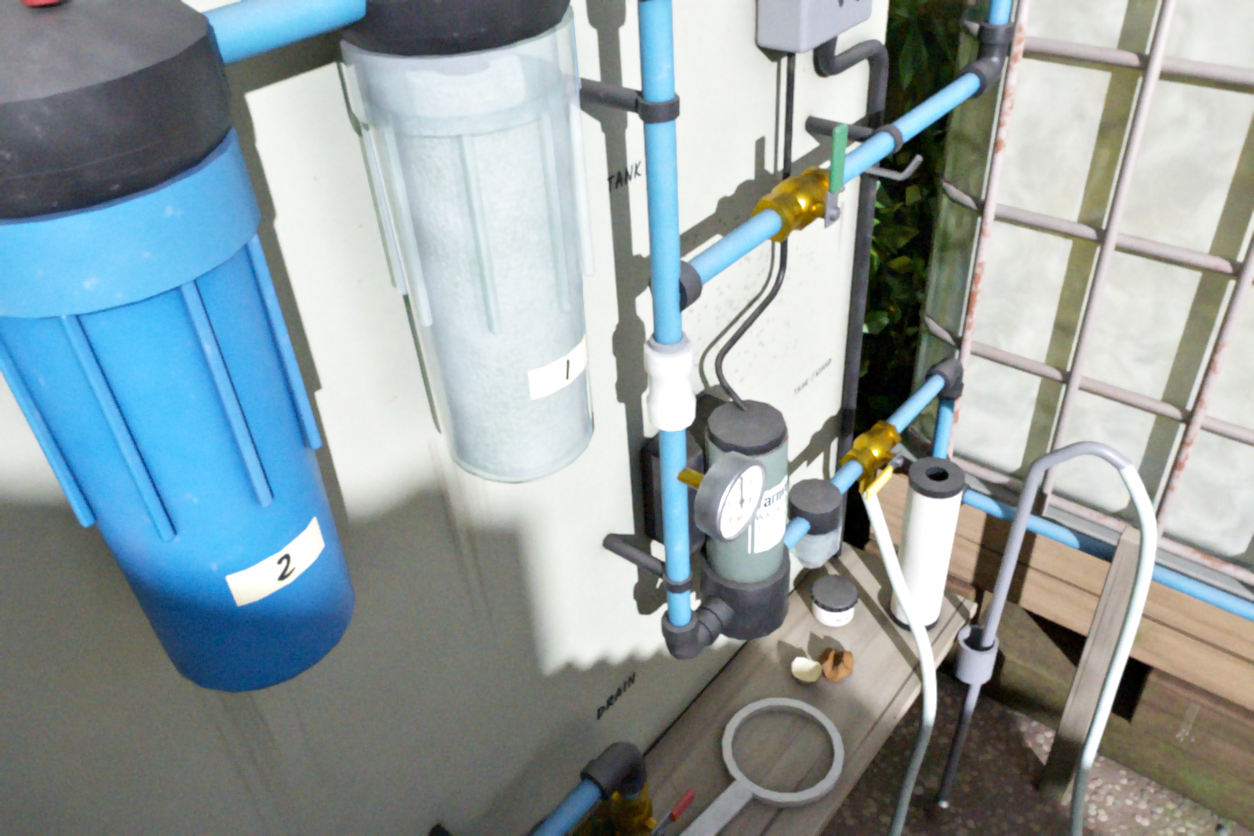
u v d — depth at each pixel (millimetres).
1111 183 1204
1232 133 1096
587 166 757
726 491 782
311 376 624
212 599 467
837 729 1232
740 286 1001
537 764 1019
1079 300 1304
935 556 1259
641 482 984
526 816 1039
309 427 473
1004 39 1049
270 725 702
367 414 671
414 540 752
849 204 1128
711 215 914
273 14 422
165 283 374
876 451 1191
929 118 981
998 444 1498
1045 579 1541
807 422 1250
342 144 582
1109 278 1264
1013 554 1221
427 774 873
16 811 568
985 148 1285
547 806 1068
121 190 352
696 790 1177
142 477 413
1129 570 1287
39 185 335
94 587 557
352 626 732
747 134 914
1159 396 1300
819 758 1201
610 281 830
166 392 400
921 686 1286
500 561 847
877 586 1414
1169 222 1184
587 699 1054
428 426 721
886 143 928
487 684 897
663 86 643
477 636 859
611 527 969
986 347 1413
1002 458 1506
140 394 396
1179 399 1285
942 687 1778
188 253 376
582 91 687
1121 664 1252
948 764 1491
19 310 363
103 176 342
